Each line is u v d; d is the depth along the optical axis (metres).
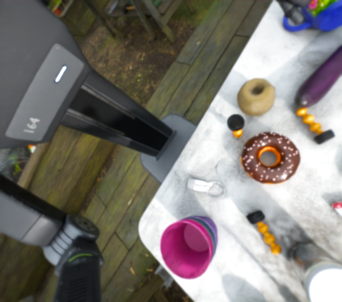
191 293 0.294
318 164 0.253
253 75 0.347
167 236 0.242
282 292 0.231
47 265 1.597
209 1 1.487
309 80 0.255
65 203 1.419
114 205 1.390
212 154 0.349
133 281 1.124
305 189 0.254
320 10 0.252
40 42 0.214
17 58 0.204
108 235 1.341
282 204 0.265
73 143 1.216
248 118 0.330
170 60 1.516
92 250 0.279
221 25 1.335
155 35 1.683
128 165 1.427
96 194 1.540
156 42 1.685
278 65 0.326
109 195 1.449
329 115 0.261
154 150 0.931
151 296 0.806
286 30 0.335
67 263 0.237
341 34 0.279
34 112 0.259
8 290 1.331
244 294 0.254
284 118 0.297
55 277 1.549
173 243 0.252
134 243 1.207
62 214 0.332
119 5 1.767
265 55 0.345
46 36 0.215
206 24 1.423
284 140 0.255
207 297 0.279
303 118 0.269
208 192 0.330
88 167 1.441
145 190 1.277
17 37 0.193
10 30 0.184
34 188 1.125
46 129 0.297
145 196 1.263
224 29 1.309
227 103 0.361
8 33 0.184
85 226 0.329
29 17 0.191
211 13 1.430
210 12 1.440
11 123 0.238
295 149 0.246
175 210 0.356
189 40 1.470
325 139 0.238
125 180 1.400
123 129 0.670
